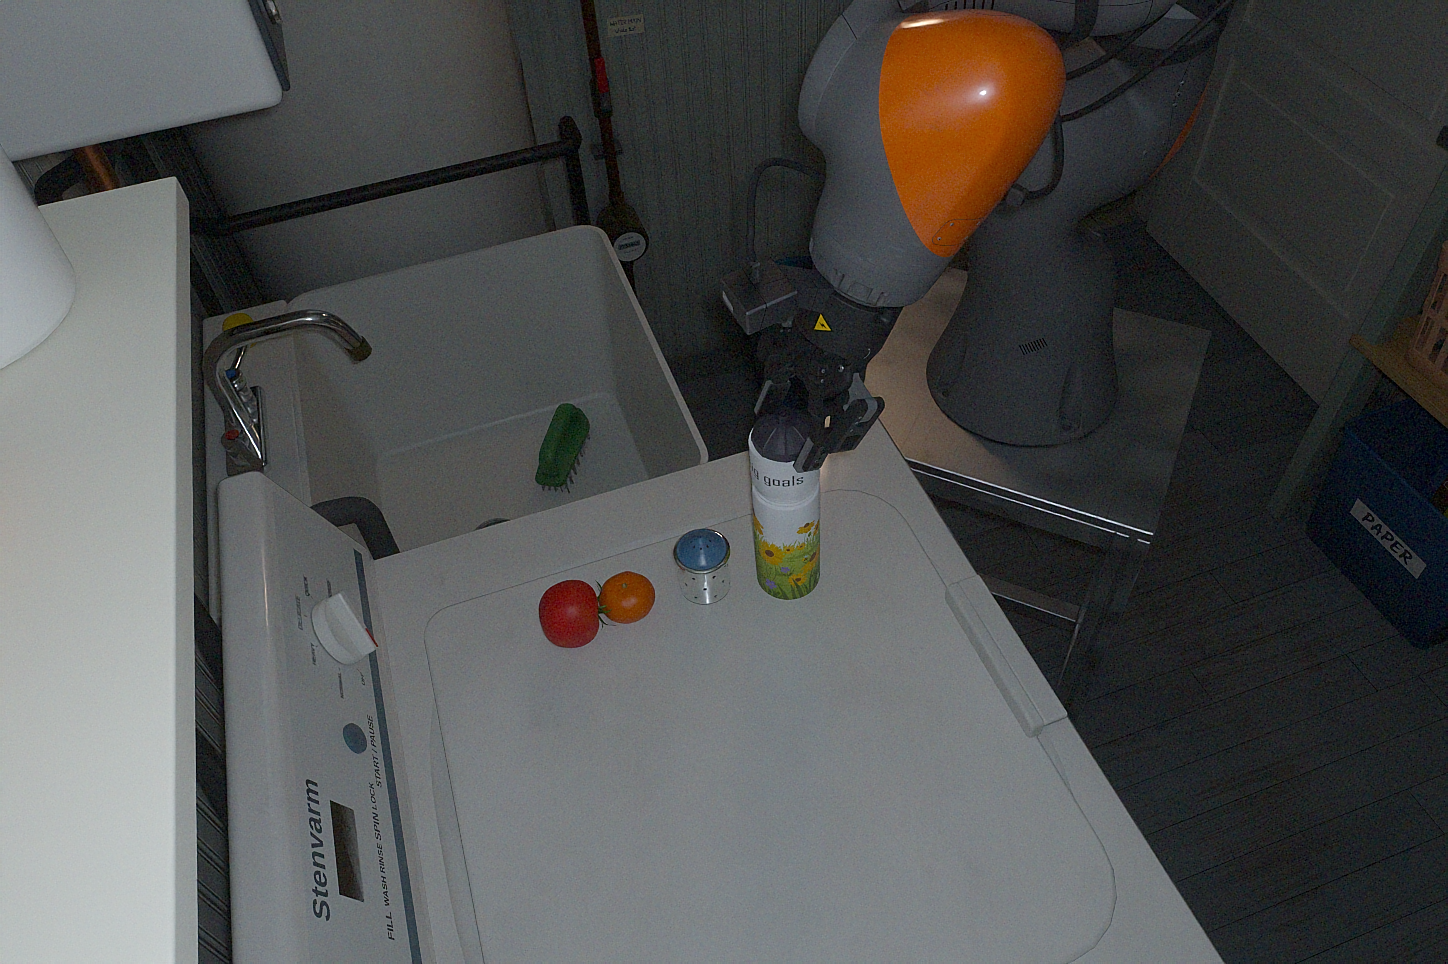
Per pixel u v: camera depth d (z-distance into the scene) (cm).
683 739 93.1
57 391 46.8
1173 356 138.5
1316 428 202.7
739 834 87.2
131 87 79.3
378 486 165.8
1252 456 233.2
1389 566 198.1
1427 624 193.9
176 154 162.6
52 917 31.3
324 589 94.8
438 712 96.3
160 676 36.7
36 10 73.8
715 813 88.5
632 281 234.1
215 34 78.7
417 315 156.4
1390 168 205.3
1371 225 214.0
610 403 176.0
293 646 85.5
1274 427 238.5
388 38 133.9
